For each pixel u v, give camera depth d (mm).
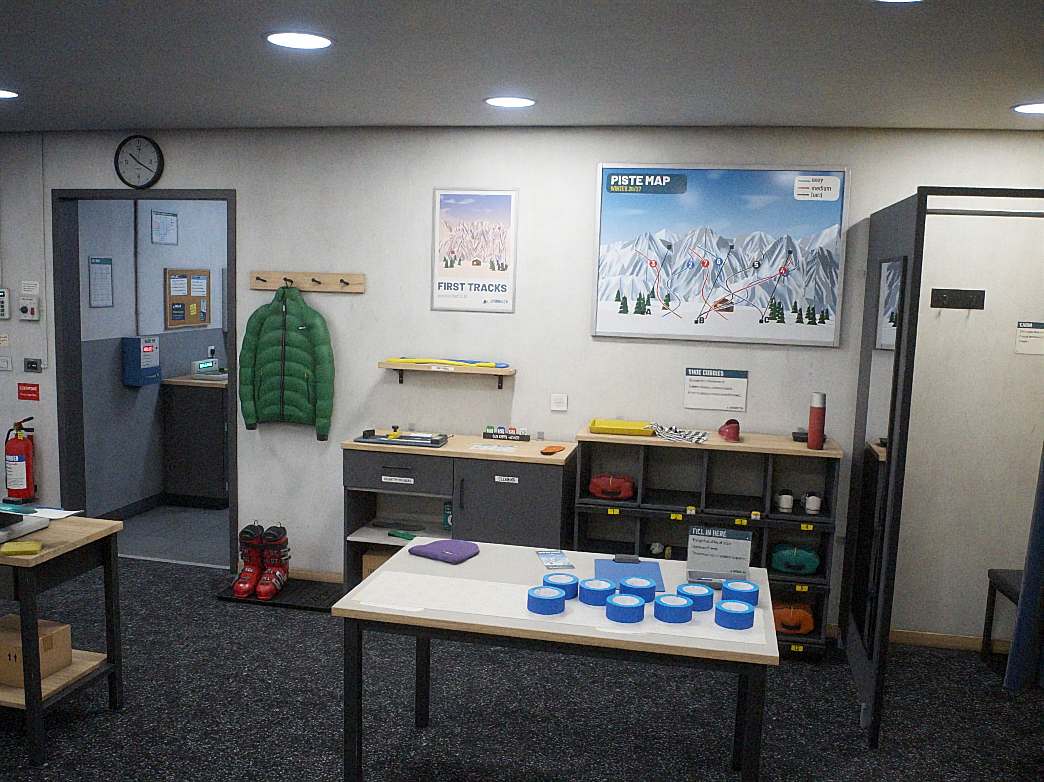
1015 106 3621
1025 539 4370
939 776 3299
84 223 5715
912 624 4531
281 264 5008
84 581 5058
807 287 4435
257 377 5009
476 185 4729
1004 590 4124
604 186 4582
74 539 3281
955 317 4320
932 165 4262
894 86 3386
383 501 5016
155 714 3587
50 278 5326
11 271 5378
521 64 3272
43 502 5522
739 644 2586
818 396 4141
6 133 5276
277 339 4932
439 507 4952
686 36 2811
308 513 5152
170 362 6732
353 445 4540
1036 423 4299
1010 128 4139
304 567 5198
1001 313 4275
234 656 4162
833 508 4179
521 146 4657
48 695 3253
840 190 4350
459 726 3592
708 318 4552
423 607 2797
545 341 4751
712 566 3209
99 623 4475
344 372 5005
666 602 2816
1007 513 4374
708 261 4519
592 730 3593
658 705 3822
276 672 4014
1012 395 4307
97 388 5938
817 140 4356
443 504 4945
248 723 3550
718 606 2738
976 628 4467
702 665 2597
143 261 6338
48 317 5360
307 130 4885
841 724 3689
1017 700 3930
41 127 5072
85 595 4845
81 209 5679
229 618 4613
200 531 6105
